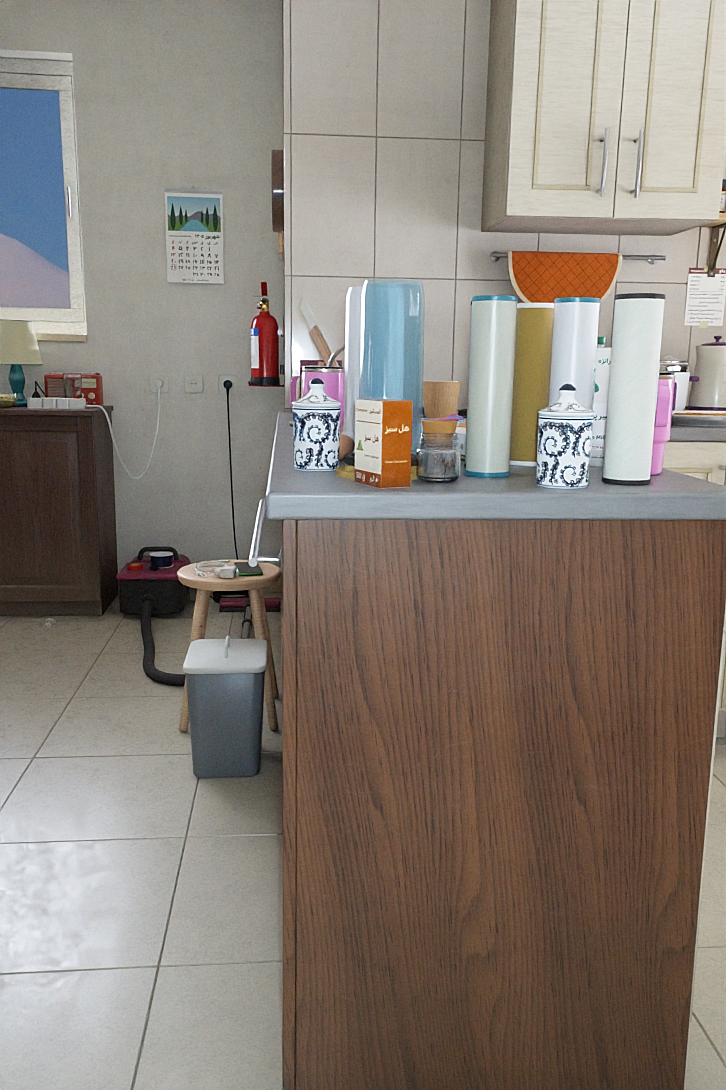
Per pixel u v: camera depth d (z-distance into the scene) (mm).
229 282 4011
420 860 1265
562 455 1187
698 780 1275
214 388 4095
